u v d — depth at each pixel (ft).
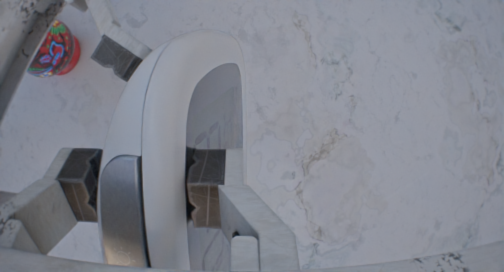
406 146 1.293
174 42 0.279
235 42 0.414
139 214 0.257
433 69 1.272
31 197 0.247
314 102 1.256
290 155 1.269
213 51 0.333
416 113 1.284
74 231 1.248
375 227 1.316
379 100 1.270
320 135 1.268
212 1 1.201
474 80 1.289
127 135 0.252
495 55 1.286
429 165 1.308
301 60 1.240
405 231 1.328
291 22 1.225
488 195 1.345
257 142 1.257
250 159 1.262
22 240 0.218
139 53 0.359
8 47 0.299
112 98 1.212
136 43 0.355
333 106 1.262
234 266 0.207
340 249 1.316
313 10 1.225
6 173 1.208
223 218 0.291
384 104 1.272
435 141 1.300
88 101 1.207
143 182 0.254
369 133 1.279
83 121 1.212
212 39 0.331
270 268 0.206
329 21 1.232
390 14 1.242
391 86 1.268
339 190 1.292
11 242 0.204
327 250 1.312
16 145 1.201
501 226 1.370
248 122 1.249
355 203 1.301
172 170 0.262
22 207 0.237
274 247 0.219
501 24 1.275
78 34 1.180
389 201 1.310
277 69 1.238
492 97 1.302
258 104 1.245
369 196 1.302
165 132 0.252
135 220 0.257
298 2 1.219
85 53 1.189
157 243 0.265
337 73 1.251
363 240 1.318
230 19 1.212
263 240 0.224
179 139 0.270
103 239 0.272
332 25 1.234
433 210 1.328
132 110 0.250
